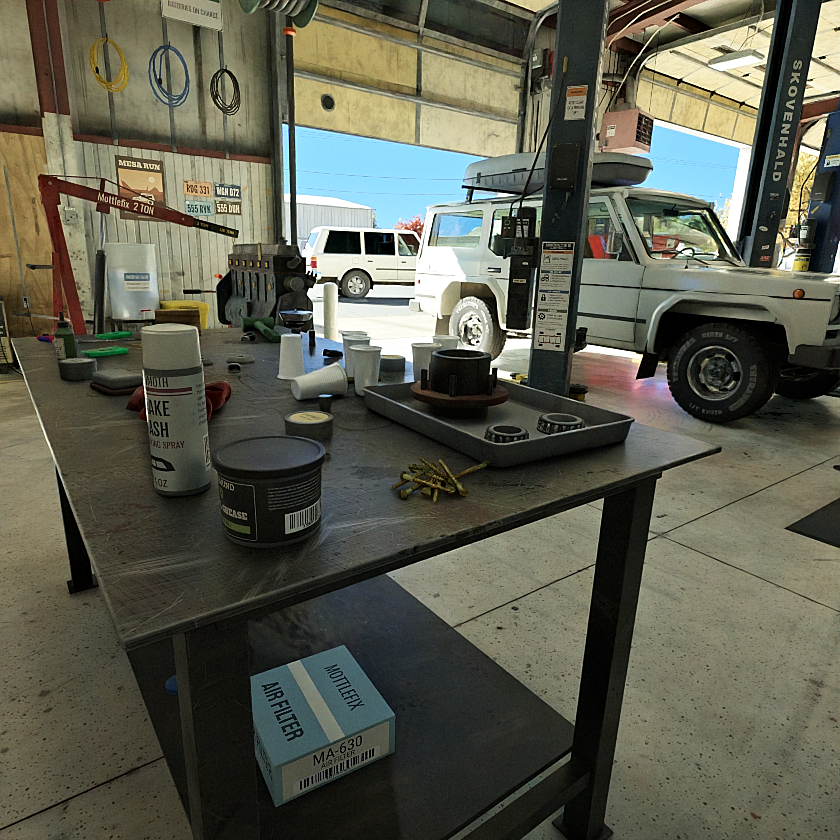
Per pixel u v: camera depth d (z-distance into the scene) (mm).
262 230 6717
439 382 1042
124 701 1514
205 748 582
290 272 3341
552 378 4520
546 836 1193
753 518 2732
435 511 670
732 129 11710
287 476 555
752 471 3360
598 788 1144
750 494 3020
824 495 3036
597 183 5613
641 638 1832
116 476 744
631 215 4758
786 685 1645
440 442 911
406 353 7088
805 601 2063
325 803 1026
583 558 2315
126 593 493
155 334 635
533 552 2351
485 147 8208
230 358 1508
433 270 6720
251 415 1040
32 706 1488
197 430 681
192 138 6213
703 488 3081
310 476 580
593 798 1141
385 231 15017
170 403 655
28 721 1441
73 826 1184
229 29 6149
